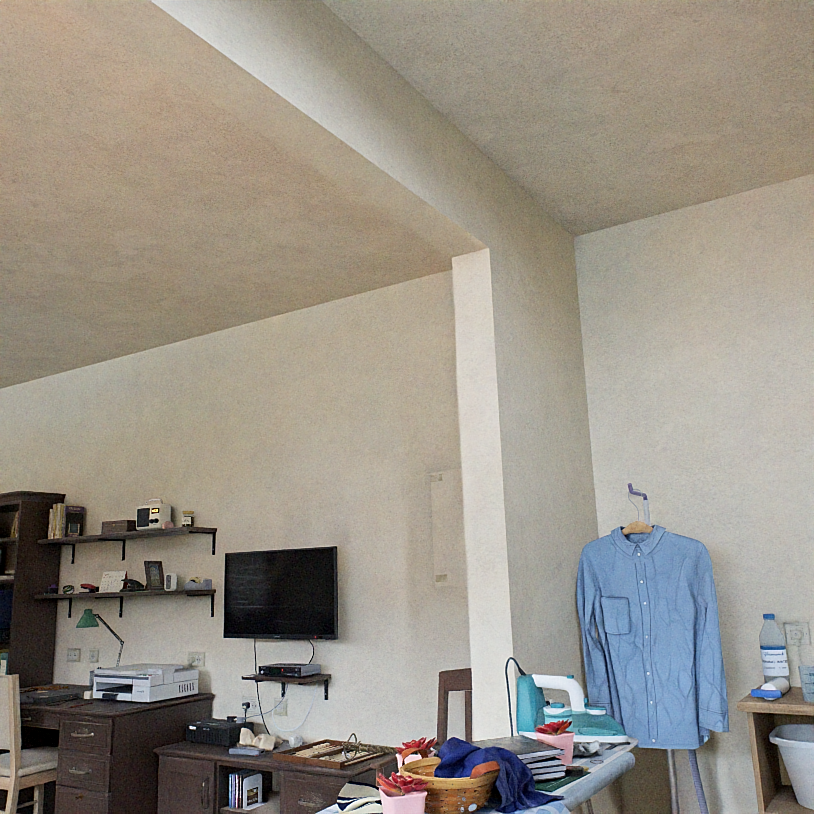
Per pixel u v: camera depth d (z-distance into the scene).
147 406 5.017
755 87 2.536
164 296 4.183
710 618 2.660
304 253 3.697
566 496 3.073
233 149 2.795
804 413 2.976
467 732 3.289
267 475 4.372
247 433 4.508
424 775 1.522
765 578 2.953
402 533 3.839
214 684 4.323
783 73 2.469
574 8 2.154
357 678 3.837
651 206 3.338
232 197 3.140
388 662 3.760
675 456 3.205
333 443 4.161
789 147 2.905
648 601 2.812
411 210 2.489
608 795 2.993
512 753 1.529
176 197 3.125
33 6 2.081
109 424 5.191
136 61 2.311
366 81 2.233
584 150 2.879
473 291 2.793
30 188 3.018
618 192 3.205
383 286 4.145
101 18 1.608
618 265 3.475
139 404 5.062
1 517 5.623
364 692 3.803
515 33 2.246
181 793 3.773
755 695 2.532
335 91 2.088
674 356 3.275
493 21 2.194
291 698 4.029
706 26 2.243
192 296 4.196
